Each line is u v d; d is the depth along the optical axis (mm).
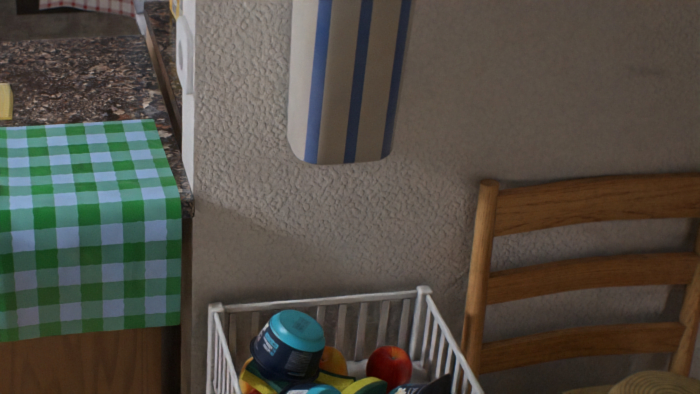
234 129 1644
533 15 1629
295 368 1668
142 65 2038
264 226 1734
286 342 1659
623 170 1787
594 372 1989
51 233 1642
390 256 1798
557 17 1637
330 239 1764
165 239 1674
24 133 1822
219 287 1776
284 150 1674
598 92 1709
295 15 1511
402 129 1688
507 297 1816
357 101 1531
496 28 1630
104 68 2025
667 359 2001
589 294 1900
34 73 2003
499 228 1758
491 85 1675
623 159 1776
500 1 1610
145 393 2101
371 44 1486
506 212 1746
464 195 1763
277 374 1671
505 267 1845
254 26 1571
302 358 1664
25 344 2006
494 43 1641
